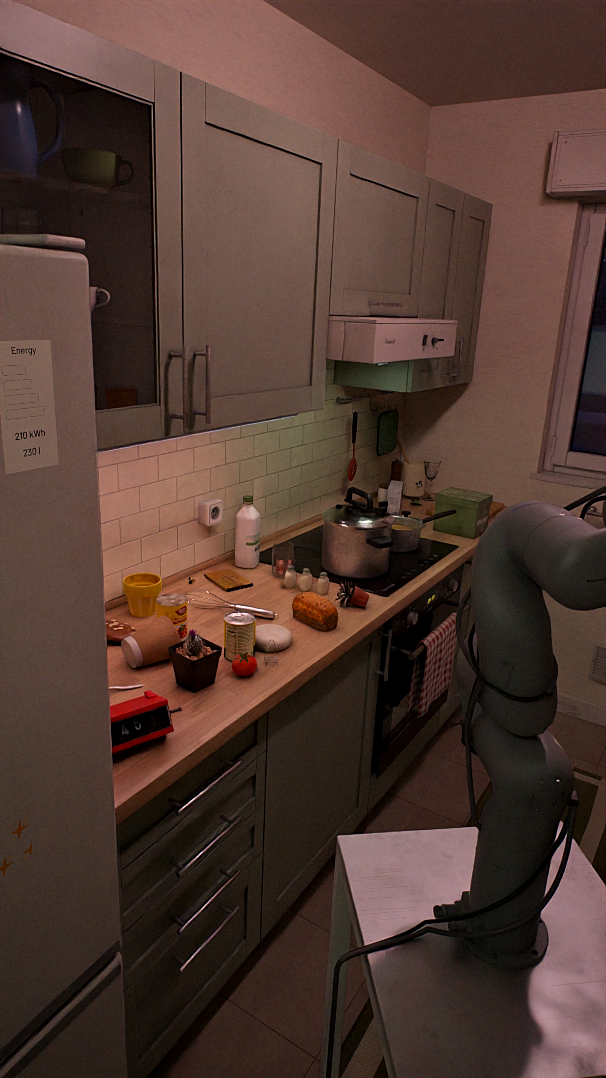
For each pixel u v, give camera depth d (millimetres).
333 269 1942
